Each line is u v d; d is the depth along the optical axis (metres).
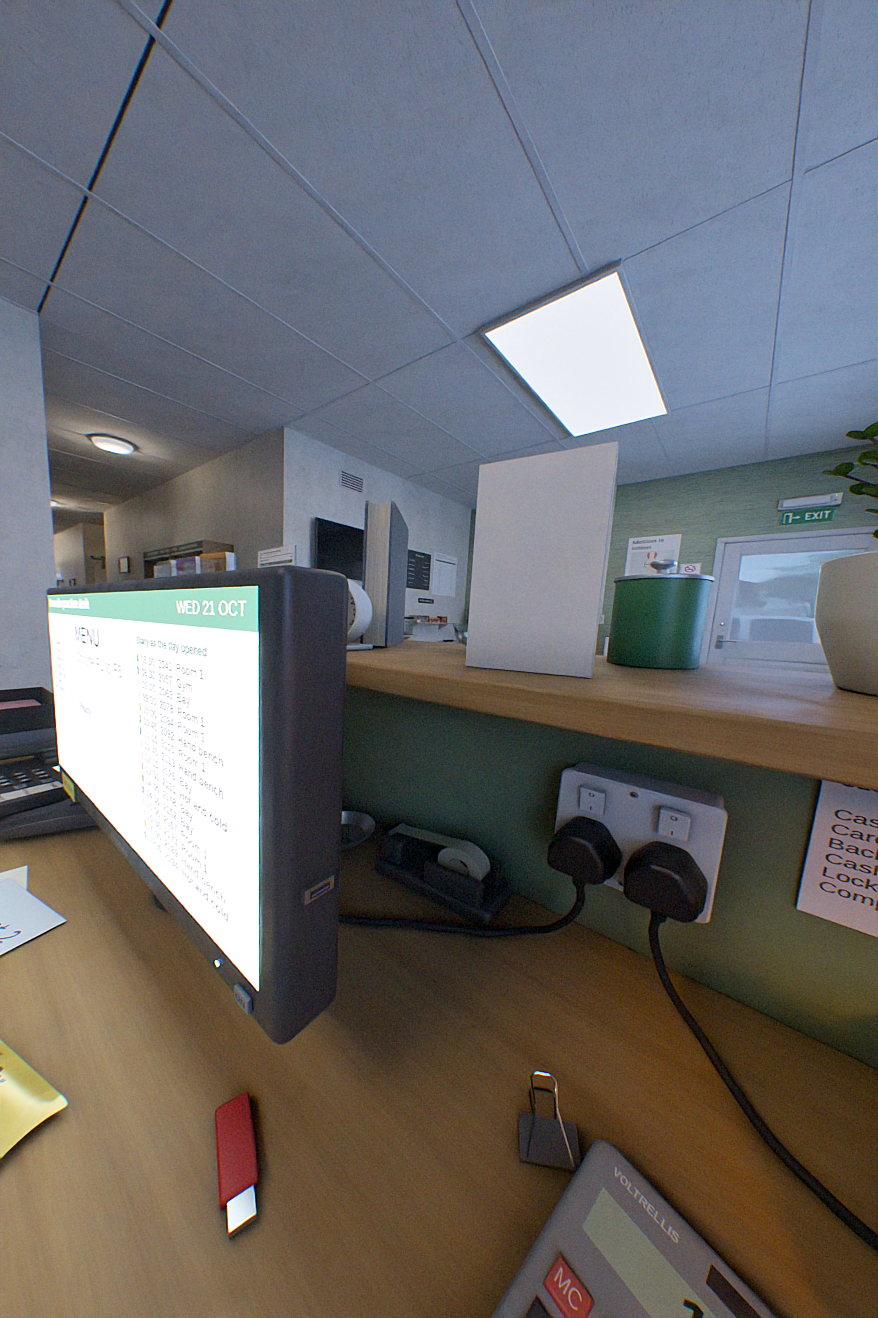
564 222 1.286
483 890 0.384
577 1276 0.170
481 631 0.316
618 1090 0.250
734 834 0.309
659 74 0.936
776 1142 0.223
